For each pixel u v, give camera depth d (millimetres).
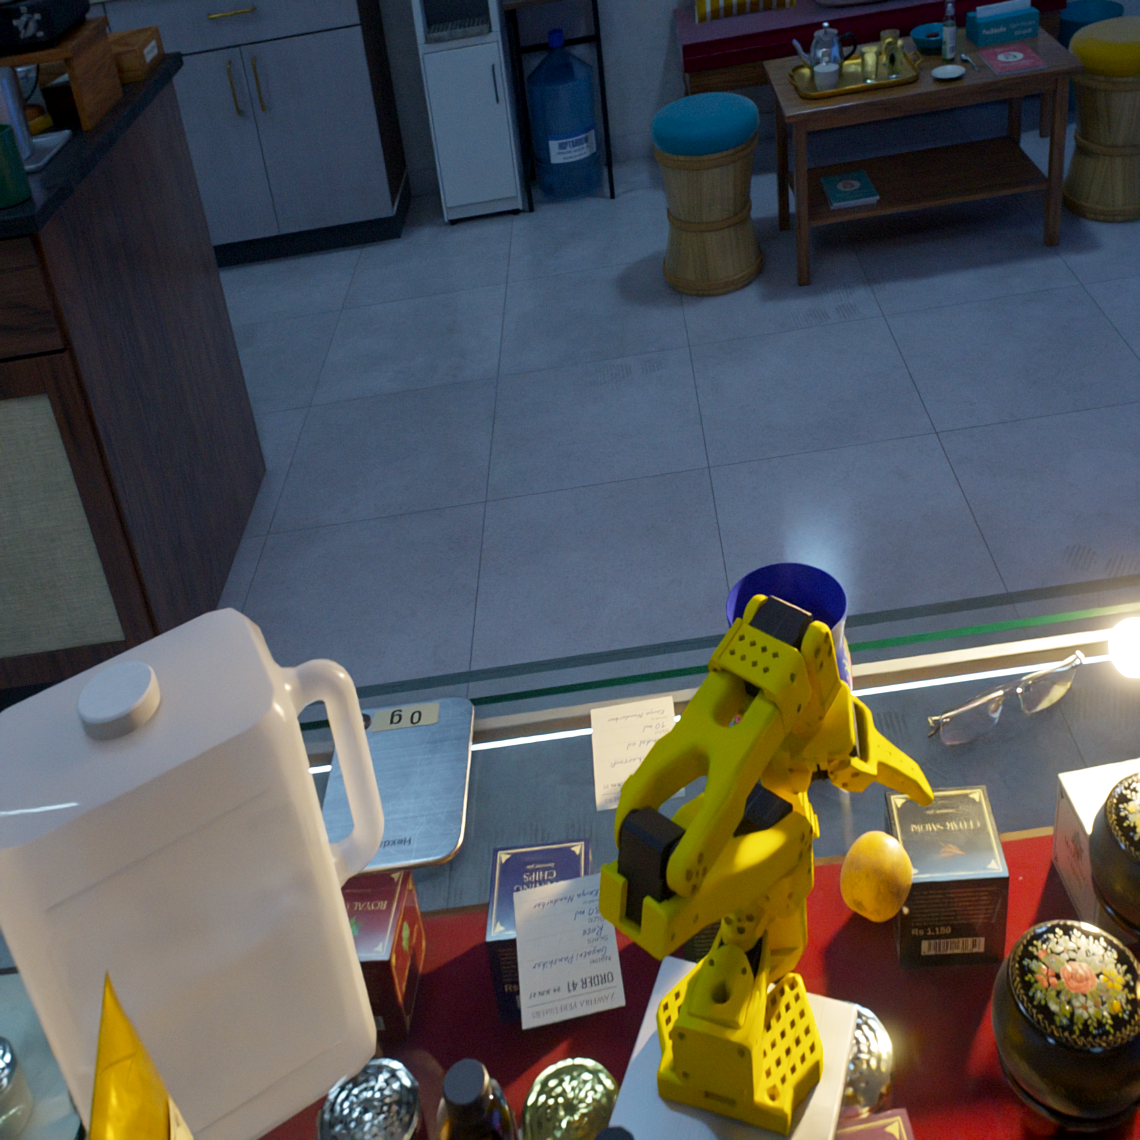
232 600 2943
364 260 4478
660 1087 751
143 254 2673
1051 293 3521
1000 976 752
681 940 649
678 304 3820
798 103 3590
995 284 3613
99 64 2591
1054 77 3501
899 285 3699
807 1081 738
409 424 3482
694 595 2698
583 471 3156
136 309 2609
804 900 768
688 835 637
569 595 2764
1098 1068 694
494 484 3171
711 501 2967
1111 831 807
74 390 2319
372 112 4336
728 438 3176
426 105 4774
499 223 4563
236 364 3228
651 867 642
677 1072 724
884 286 3708
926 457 2977
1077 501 2756
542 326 3841
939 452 2985
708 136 3603
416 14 4271
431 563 2940
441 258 4385
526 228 4486
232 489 3110
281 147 4383
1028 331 3373
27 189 2212
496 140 4465
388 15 4628
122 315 2535
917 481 2906
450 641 2700
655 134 3707
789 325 3605
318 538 3096
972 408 3115
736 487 2998
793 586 955
